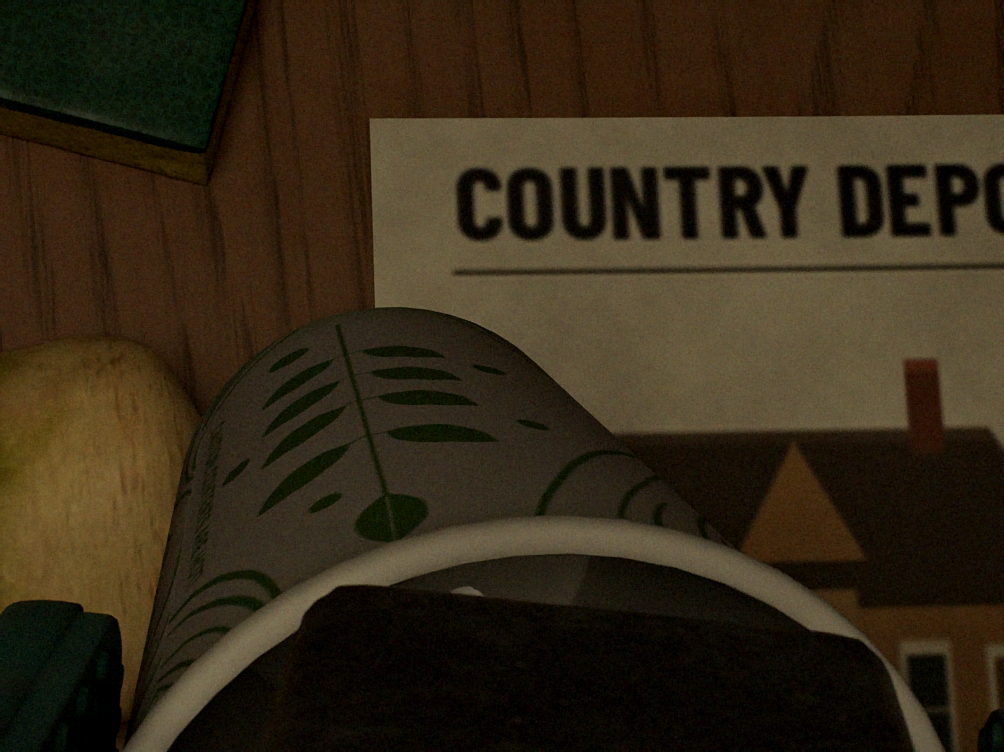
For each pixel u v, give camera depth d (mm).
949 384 521
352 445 242
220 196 517
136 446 426
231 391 298
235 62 518
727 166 529
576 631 128
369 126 524
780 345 520
